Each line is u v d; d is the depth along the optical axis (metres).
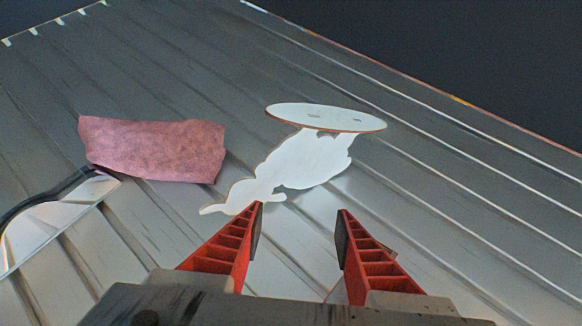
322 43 0.528
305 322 0.080
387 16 0.436
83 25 0.583
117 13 0.608
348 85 0.459
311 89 0.456
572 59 0.324
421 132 0.402
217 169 0.359
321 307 0.085
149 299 0.082
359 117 0.308
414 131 0.409
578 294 0.277
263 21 0.576
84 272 0.312
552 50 0.331
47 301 0.284
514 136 0.392
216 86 0.465
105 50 0.531
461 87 0.424
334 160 0.332
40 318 0.287
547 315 0.268
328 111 0.286
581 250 0.301
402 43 0.445
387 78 0.467
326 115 0.277
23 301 0.287
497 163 0.367
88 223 0.332
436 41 0.410
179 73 0.487
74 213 0.331
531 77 0.359
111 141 0.367
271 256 0.305
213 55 0.514
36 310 0.291
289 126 0.411
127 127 0.386
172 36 0.552
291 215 0.332
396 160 0.373
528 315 0.268
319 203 0.340
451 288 0.283
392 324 0.081
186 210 0.338
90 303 0.283
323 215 0.331
